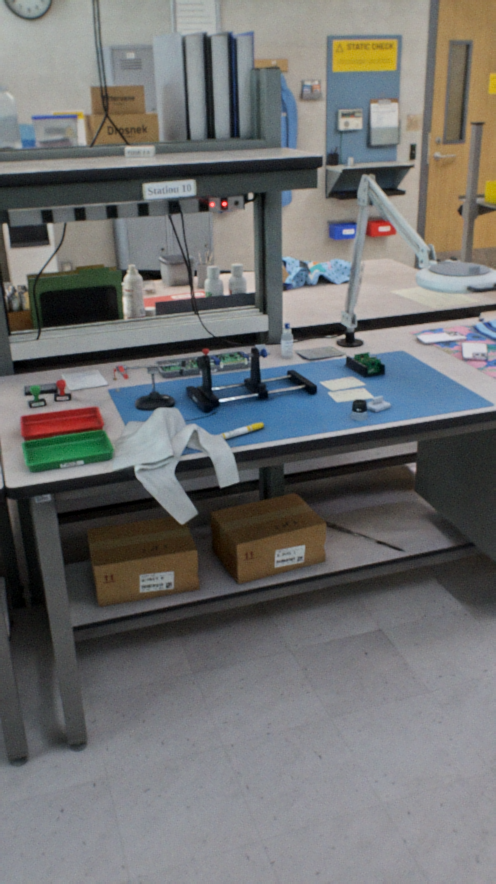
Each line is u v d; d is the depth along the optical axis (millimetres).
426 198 6350
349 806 1937
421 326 2752
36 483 1739
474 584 2766
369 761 2062
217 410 2092
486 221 6595
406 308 2969
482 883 1744
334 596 2722
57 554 1875
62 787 2010
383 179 6177
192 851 1834
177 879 1771
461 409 2057
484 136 6305
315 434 1941
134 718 2223
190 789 1995
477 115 6221
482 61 6069
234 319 2554
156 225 5318
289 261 3427
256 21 5473
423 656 2430
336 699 2271
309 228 6152
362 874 1771
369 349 2534
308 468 3165
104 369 2420
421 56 5921
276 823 1898
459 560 2904
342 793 1972
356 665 2400
